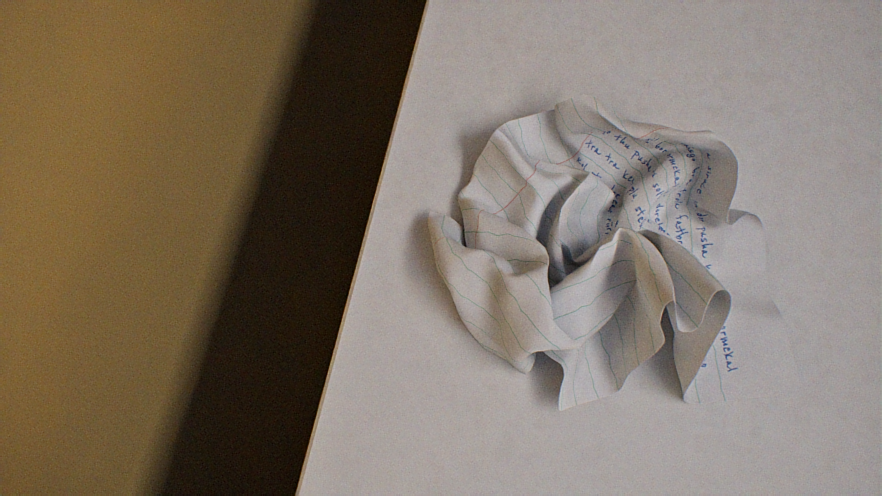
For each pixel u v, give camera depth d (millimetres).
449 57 339
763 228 301
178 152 365
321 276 662
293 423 669
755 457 284
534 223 301
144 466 397
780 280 305
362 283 308
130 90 314
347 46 601
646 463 284
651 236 283
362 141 708
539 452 286
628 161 318
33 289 278
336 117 611
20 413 286
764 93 330
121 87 308
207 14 366
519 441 288
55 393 305
